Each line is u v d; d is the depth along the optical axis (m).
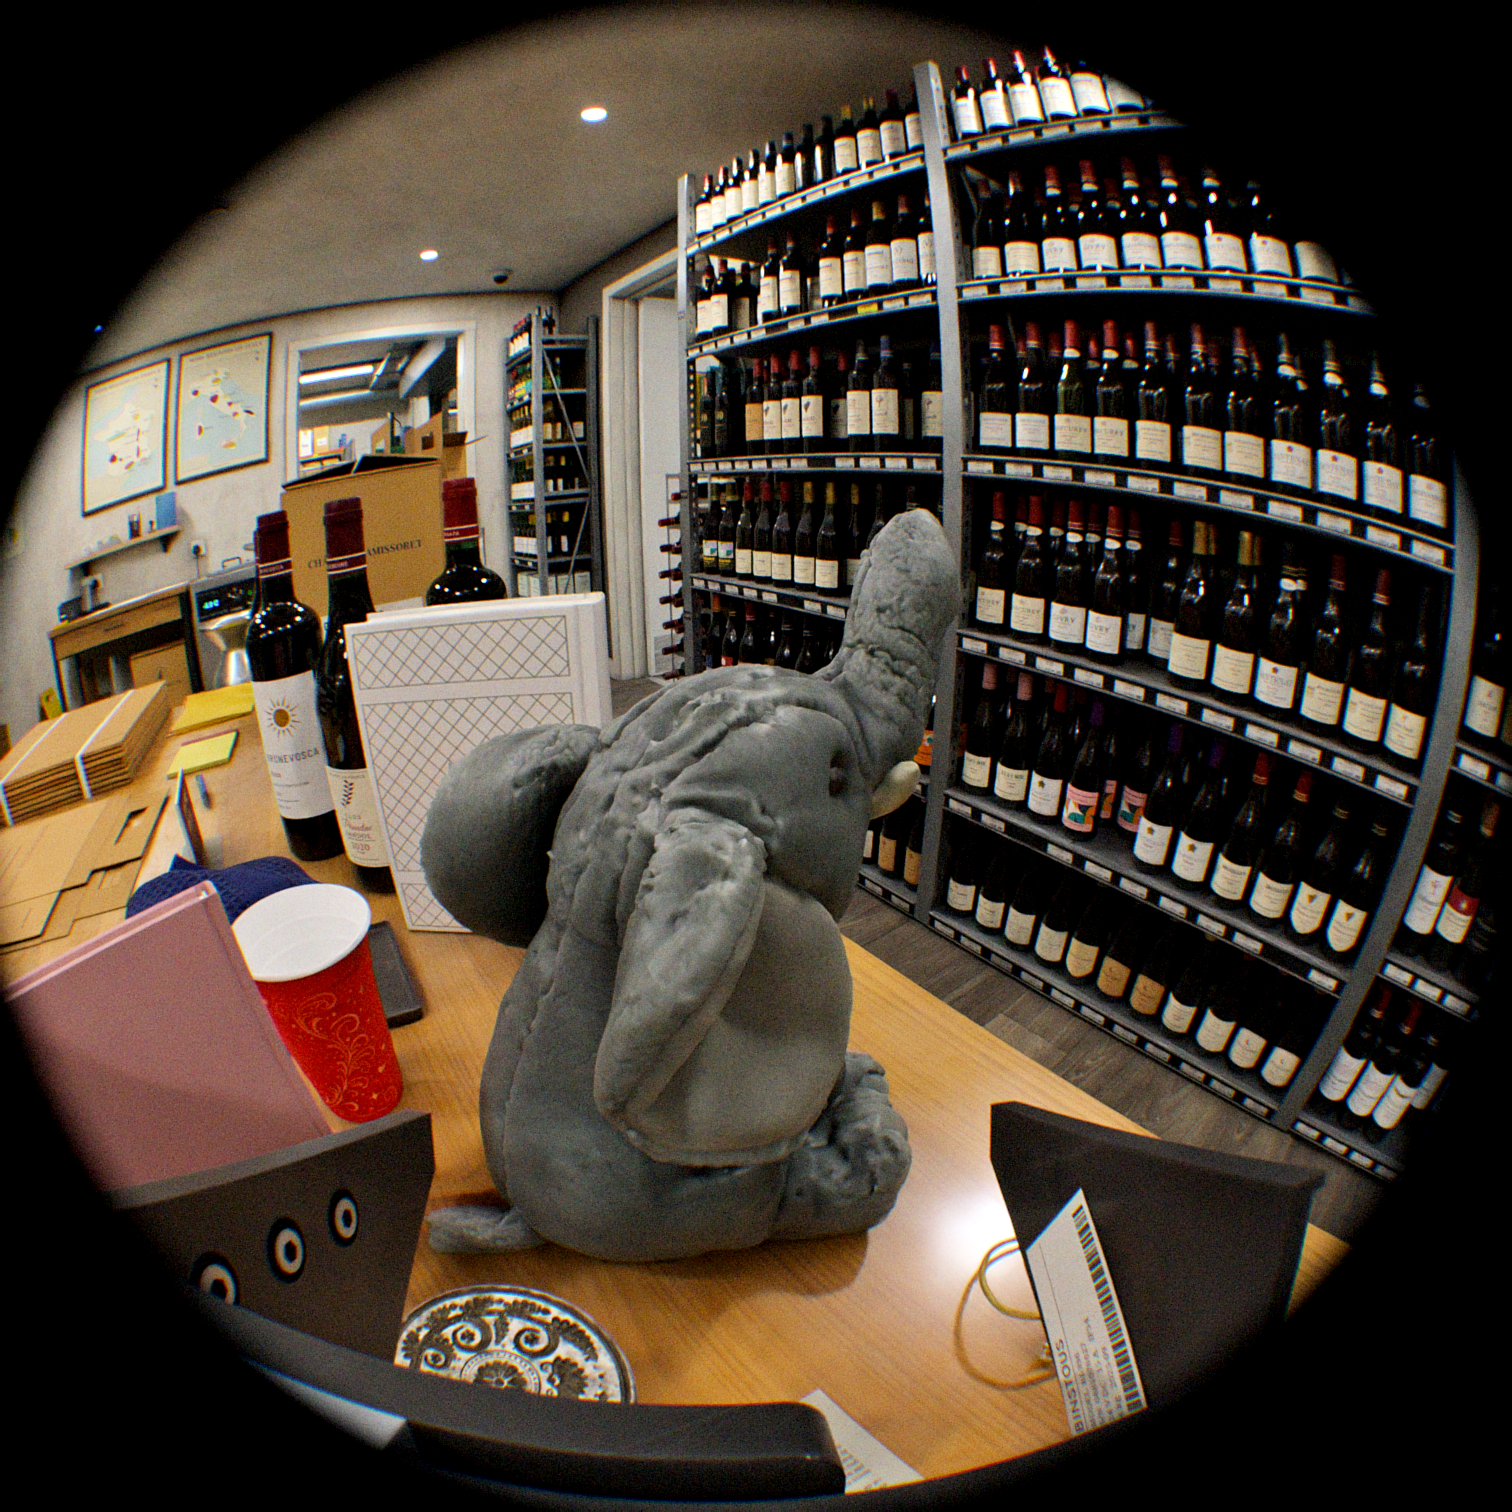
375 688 0.393
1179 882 1.146
